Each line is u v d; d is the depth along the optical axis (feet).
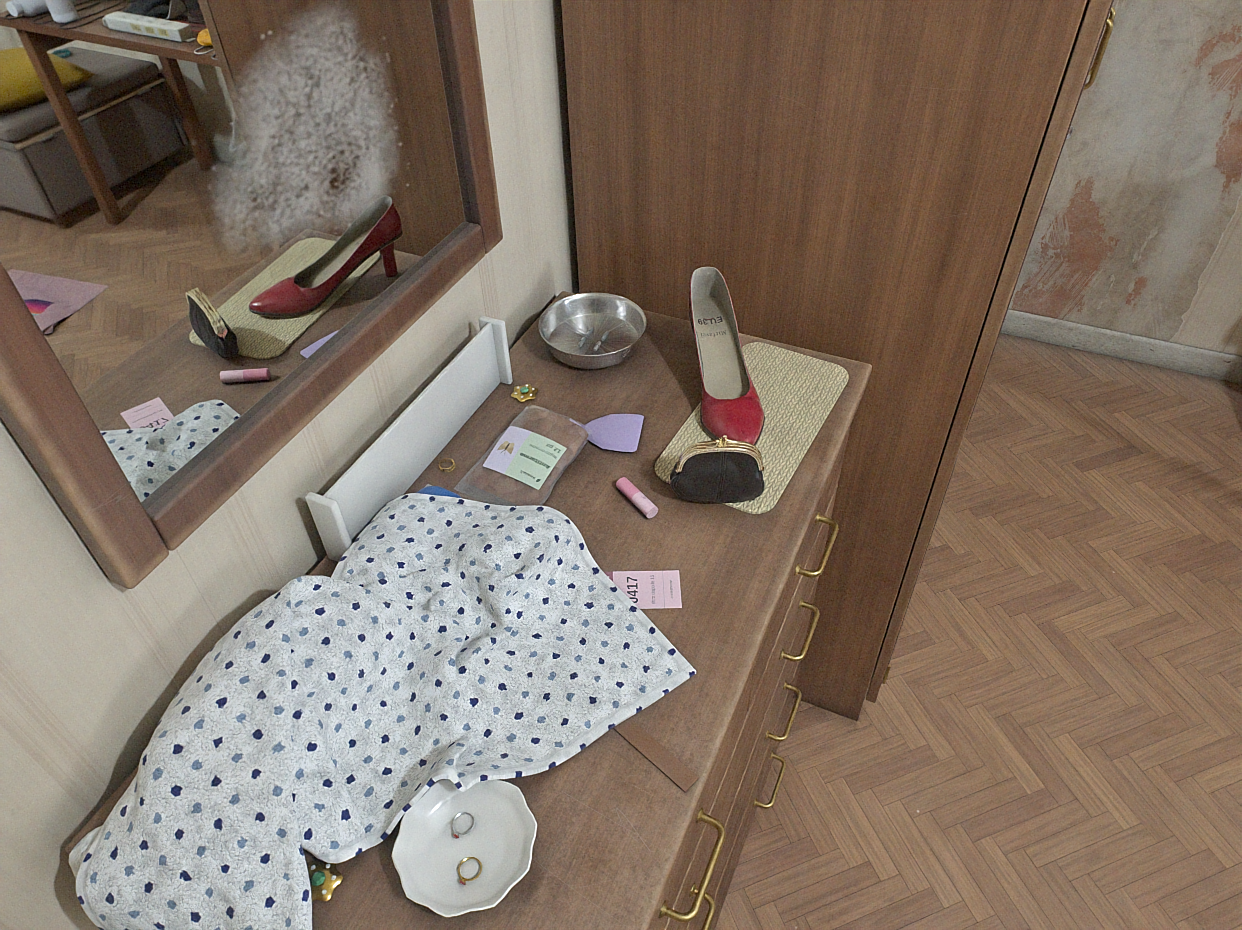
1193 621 6.718
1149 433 8.208
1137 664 6.457
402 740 2.701
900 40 3.281
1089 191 8.153
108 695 2.591
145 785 2.390
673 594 3.097
